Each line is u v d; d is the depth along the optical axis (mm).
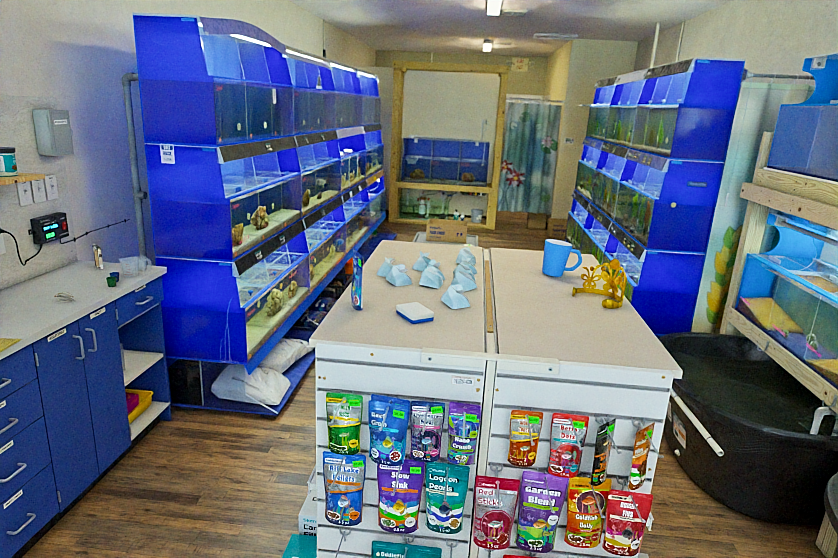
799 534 2550
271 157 4044
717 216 3591
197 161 2848
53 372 2213
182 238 2976
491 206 8629
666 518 2610
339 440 1300
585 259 2131
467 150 8821
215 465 2825
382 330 1366
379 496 1342
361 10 6312
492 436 1304
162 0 3597
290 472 2800
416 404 1267
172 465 2808
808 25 3679
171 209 2936
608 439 1231
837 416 2495
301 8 6308
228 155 2916
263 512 2520
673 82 4296
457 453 1264
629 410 1247
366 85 7355
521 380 1252
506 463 1317
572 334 1400
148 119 2812
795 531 2567
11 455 2034
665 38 6565
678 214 3636
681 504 2709
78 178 2955
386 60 10870
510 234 8433
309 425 3213
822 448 2372
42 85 2665
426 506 1341
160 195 2920
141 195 2971
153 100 2782
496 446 1306
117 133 3248
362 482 1338
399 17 6679
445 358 1251
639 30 6756
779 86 3353
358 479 1334
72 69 2853
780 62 3990
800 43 3756
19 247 2581
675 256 3714
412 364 1268
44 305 2341
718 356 3454
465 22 6811
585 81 7943
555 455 1264
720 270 3665
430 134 8948
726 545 2462
